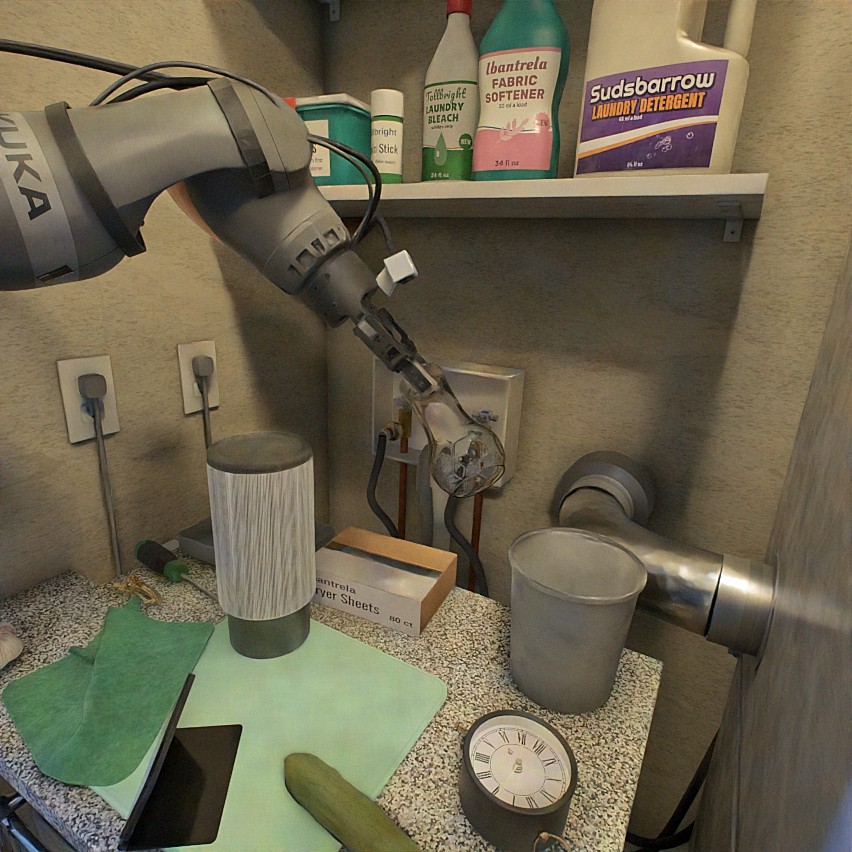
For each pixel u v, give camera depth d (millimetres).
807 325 736
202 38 798
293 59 949
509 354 964
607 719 557
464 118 765
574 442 943
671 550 661
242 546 558
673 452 864
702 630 627
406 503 1167
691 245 782
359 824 411
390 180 702
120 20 698
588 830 448
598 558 620
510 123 666
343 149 542
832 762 293
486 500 1063
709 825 703
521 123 661
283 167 500
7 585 708
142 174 446
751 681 618
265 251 544
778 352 761
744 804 506
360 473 1213
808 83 676
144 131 443
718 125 537
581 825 452
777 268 738
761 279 750
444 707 564
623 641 552
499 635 674
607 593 615
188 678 493
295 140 509
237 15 840
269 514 550
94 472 780
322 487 1251
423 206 755
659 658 962
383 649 642
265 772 481
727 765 661
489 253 937
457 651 644
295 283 561
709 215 713
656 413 863
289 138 504
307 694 567
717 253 768
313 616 695
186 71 786
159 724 522
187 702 551
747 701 615
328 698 563
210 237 872
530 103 653
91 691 542
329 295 562
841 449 426
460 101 759
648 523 913
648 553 666
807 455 572
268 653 609
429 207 768
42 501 726
